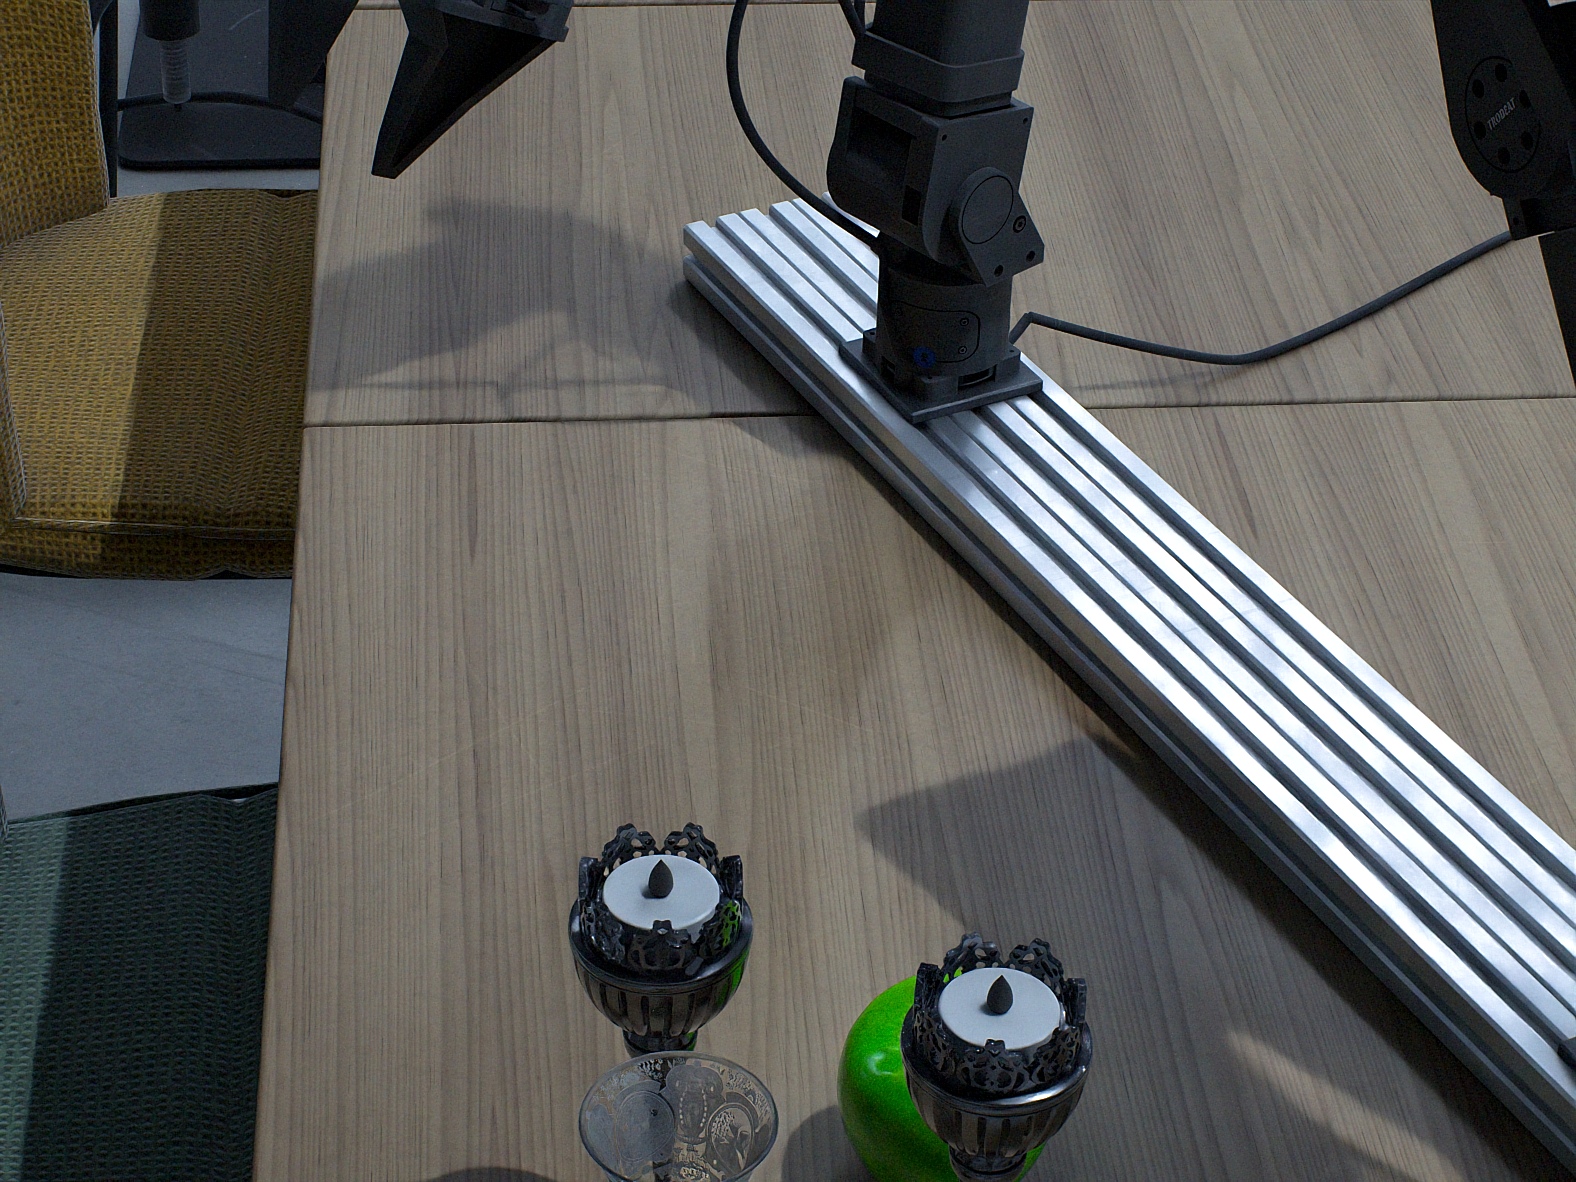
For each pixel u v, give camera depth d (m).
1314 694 1.352
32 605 2.740
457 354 1.615
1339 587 1.468
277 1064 1.204
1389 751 1.322
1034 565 1.423
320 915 1.272
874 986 1.246
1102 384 1.606
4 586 2.762
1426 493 1.532
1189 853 1.314
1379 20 1.948
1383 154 1.809
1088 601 1.402
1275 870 1.302
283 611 2.741
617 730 1.371
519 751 1.358
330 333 1.628
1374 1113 1.196
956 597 1.455
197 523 2.019
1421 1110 1.198
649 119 1.823
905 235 1.458
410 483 1.519
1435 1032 1.228
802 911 1.280
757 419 1.571
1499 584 1.473
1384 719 1.348
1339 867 1.262
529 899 1.282
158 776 2.559
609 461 1.538
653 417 1.575
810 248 1.650
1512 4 1.035
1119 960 1.261
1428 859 1.267
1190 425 1.575
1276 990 1.249
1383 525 1.509
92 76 2.278
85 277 2.245
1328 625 1.444
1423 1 1.970
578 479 1.525
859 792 1.341
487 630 1.427
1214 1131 1.187
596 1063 1.209
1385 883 1.263
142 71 3.515
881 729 1.376
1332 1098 1.202
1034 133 1.820
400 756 1.354
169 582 2.772
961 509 1.466
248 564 2.025
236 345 2.183
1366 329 1.654
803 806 1.333
